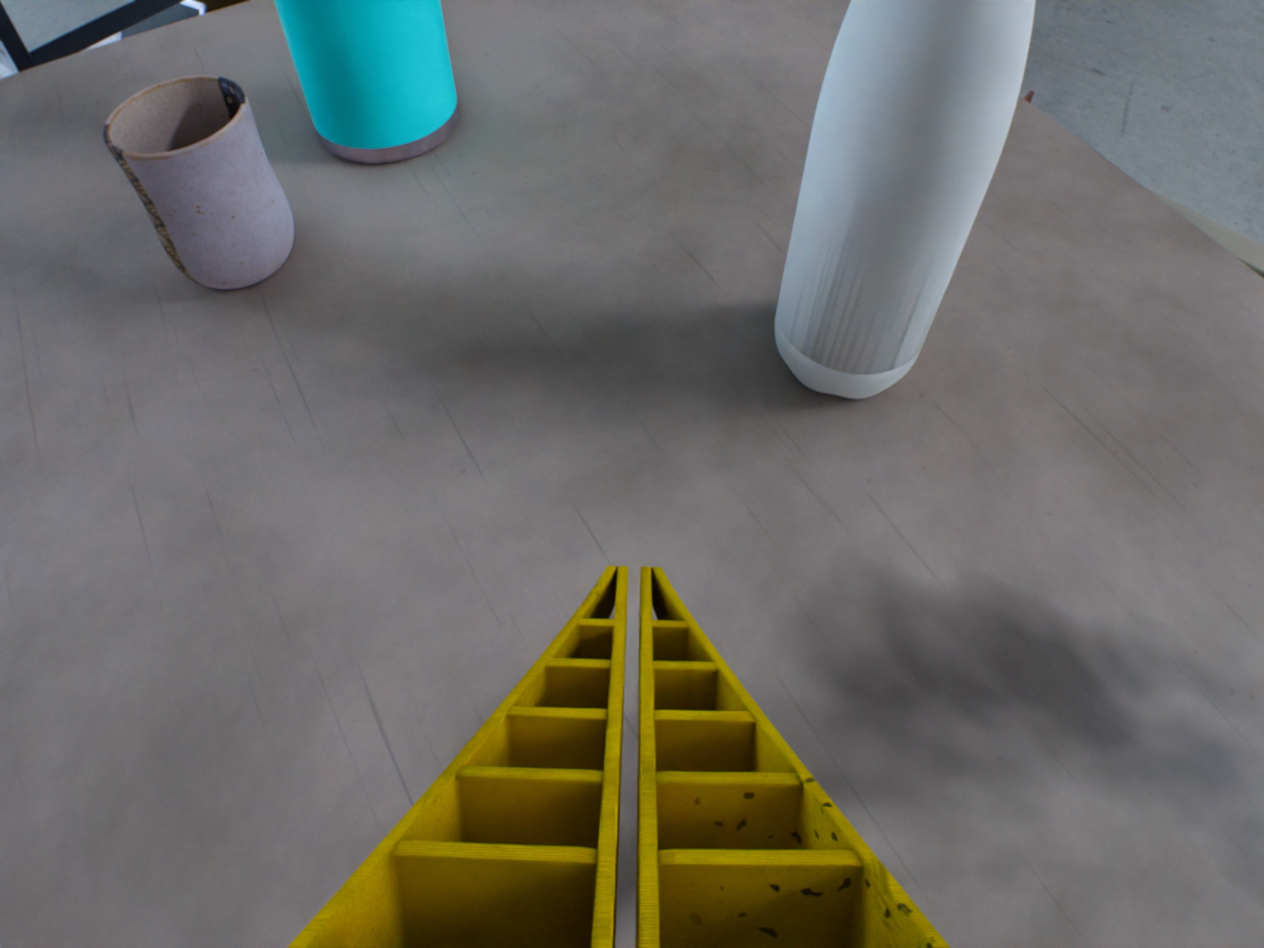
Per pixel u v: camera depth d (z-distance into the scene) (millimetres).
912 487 363
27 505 352
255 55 562
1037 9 2222
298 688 308
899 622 327
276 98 530
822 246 321
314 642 319
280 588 332
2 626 319
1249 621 327
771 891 88
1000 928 264
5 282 432
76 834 275
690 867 87
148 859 272
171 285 430
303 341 408
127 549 340
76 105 530
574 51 563
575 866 87
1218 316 428
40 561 336
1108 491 363
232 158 371
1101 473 369
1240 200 1756
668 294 429
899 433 380
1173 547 347
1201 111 1957
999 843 280
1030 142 513
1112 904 267
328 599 330
